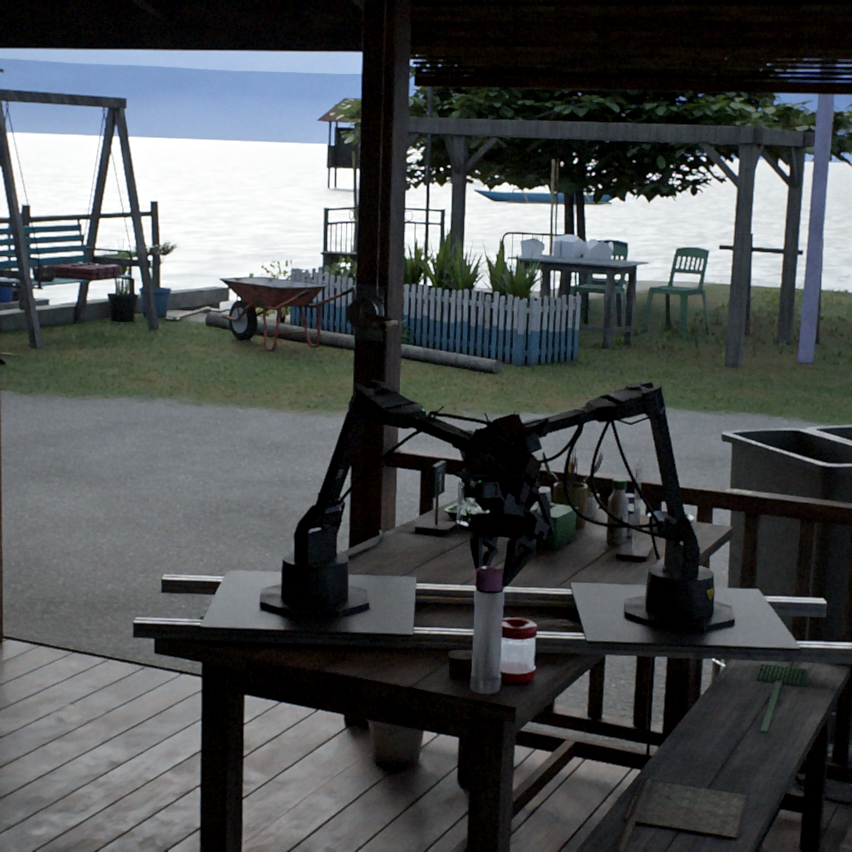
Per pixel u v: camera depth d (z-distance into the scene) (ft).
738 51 12.501
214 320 45.531
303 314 45.534
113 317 46.152
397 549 11.588
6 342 40.689
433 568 11.104
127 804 12.829
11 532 21.400
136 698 15.258
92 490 24.105
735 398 35.679
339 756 13.996
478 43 13.393
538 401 34.233
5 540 20.970
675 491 9.580
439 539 11.929
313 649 9.233
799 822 12.952
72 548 20.688
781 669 12.246
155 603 18.381
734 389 37.062
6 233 41.326
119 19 18.402
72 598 18.459
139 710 14.942
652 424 9.566
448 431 8.984
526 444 8.952
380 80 13.705
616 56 12.914
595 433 30.577
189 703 15.176
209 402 32.552
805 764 13.072
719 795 9.772
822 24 12.207
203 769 9.622
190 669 16.140
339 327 44.518
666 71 12.830
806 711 11.356
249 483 24.998
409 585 10.207
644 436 30.444
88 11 18.563
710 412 33.594
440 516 12.674
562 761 12.858
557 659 9.209
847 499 13.186
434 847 12.247
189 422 30.176
